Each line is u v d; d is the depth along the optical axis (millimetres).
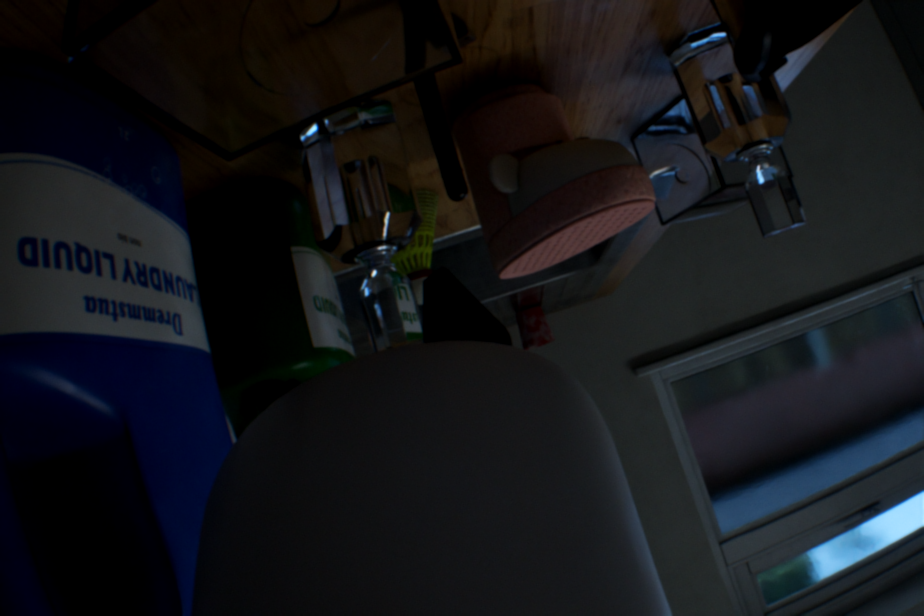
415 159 401
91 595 146
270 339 310
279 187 336
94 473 153
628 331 1611
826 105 1810
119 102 190
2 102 119
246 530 59
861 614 1732
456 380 72
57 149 145
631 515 72
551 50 327
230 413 324
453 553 55
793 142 1770
